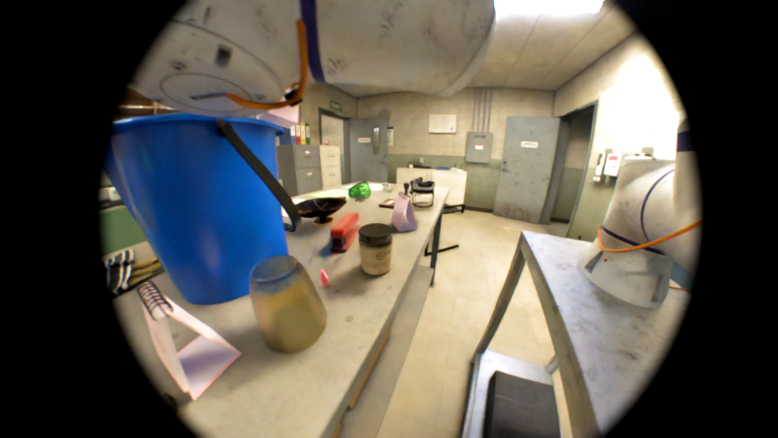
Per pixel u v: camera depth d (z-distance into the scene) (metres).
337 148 2.756
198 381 0.095
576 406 0.114
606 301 0.220
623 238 0.229
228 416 0.081
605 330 0.171
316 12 0.061
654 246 0.165
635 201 0.194
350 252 0.364
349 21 0.067
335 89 3.144
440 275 1.598
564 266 0.338
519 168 2.939
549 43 1.344
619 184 0.246
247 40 0.057
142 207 0.117
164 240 0.137
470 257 1.903
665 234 0.129
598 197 1.499
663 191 0.138
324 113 3.145
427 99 3.339
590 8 0.718
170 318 0.145
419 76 0.108
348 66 0.093
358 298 0.240
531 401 0.439
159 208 0.125
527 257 0.447
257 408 0.094
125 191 0.109
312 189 2.387
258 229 0.228
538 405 0.420
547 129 2.476
